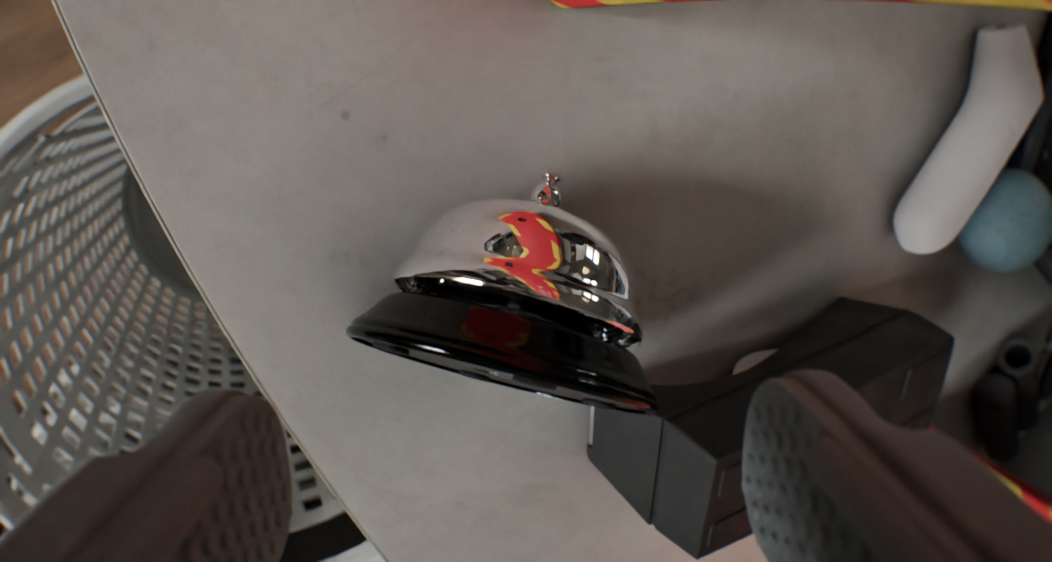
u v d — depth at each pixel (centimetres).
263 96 15.3
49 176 39.2
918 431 6.2
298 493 51.7
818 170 25.1
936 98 27.7
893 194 28.3
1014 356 42.8
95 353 52.8
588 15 18.4
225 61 14.6
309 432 19.1
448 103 17.5
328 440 19.5
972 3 7.0
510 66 17.9
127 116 13.9
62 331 47.9
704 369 26.0
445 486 22.1
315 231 17.1
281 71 15.3
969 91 27.9
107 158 57.9
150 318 68.2
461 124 17.9
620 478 22.7
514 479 23.4
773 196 24.4
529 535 24.9
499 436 22.4
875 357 22.0
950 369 38.8
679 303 24.0
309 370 18.4
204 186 15.4
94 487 5.5
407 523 22.0
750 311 26.0
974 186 25.7
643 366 24.3
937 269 33.0
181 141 14.7
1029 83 25.7
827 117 24.4
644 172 21.2
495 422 22.1
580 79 19.0
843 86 24.3
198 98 14.6
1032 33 31.0
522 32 17.7
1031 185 27.4
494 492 23.3
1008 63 25.8
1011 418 40.8
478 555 24.1
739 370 25.4
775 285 26.2
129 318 63.7
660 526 21.0
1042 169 33.7
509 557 24.9
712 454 18.2
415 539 22.4
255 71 15.0
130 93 13.7
